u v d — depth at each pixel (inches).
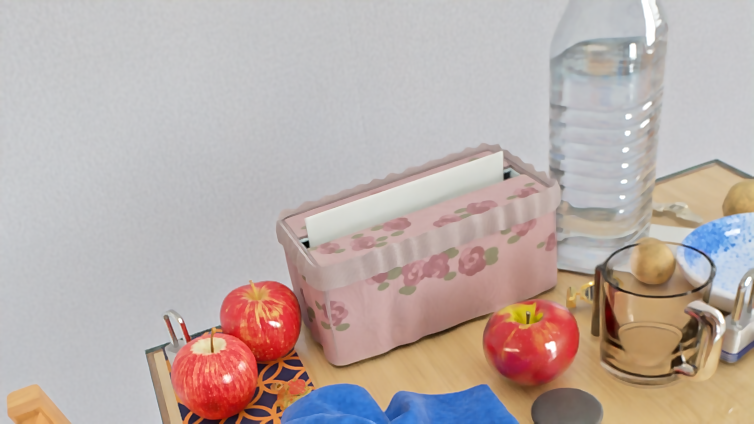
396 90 42.49
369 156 44.28
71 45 36.38
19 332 44.01
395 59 41.47
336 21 39.40
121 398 48.71
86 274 43.21
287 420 25.29
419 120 43.93
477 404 25.28
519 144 46.81
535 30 42.92
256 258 45.87
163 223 42.85
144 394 49.07
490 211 26.85
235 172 42.41
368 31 40.18
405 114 43.46
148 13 36.58
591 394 24.97
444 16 40.93
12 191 39.41
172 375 26.68
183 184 41.91
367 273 26.61
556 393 25.27
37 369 45.73
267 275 46.77
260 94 40.37
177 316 27.75
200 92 39.39
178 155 40.92
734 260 28.77
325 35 39.64
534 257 28.69
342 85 41.41
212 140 41.00
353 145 43.59
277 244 45.76
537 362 24.34
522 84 44.57
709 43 46.75
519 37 42.87
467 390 26.08
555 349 24.20
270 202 44.07
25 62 36.21
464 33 41.79
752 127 51.45
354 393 25.47
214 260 45.11
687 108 49.00
